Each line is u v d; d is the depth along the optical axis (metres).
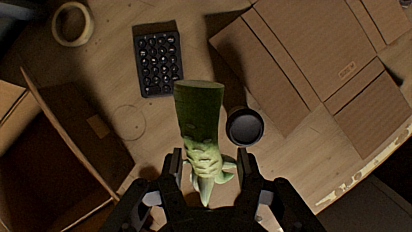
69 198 0.558
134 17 0.462
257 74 0.461
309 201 0.550
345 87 0.481
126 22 0.465
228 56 0.448
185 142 0.173
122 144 0.524
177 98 0.157
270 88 0.468
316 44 0.464
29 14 0.395
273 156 0.524
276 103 0.472
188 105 0.153
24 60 0.483
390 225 0.812
